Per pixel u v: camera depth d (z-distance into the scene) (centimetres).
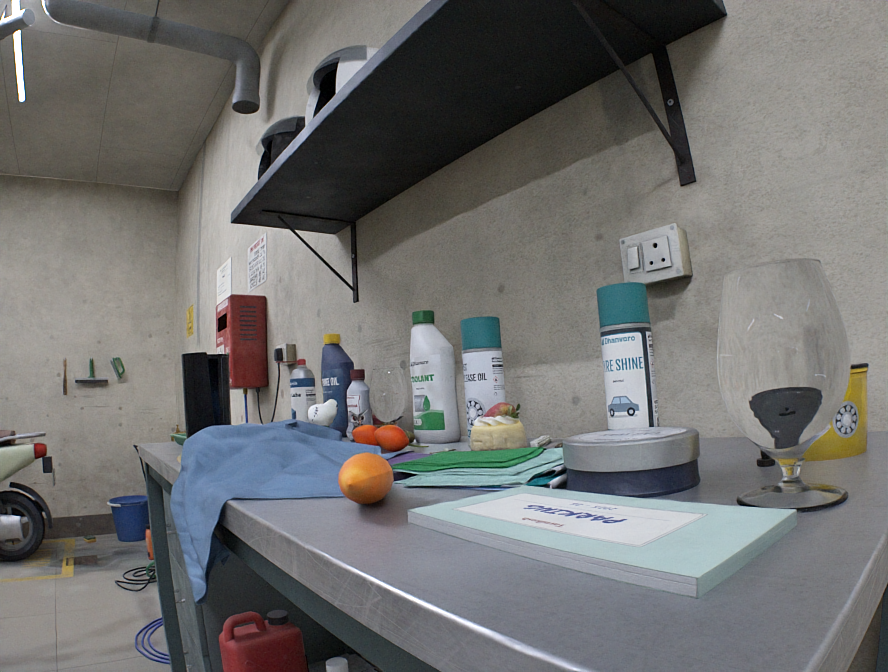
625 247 73.4
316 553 28.8
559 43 70.7
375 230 136.8
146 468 111.7
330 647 141.0
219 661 121.0
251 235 224.6
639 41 69.1
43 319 327.7
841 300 52.9
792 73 56.1
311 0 185.6
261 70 231.1
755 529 22.1
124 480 349.7
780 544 21.6
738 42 61.6
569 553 23.1
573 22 65.7
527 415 93.4
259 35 231.2
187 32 192.3
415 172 115.4
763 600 16.3
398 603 21.8
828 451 38.4
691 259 69.0
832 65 51.8
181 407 361.9
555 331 88.7
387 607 22.6
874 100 48.2
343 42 158.7
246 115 245.4
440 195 114.8
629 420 60.0
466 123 94.5
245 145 242.1
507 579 22.6
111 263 364.0
